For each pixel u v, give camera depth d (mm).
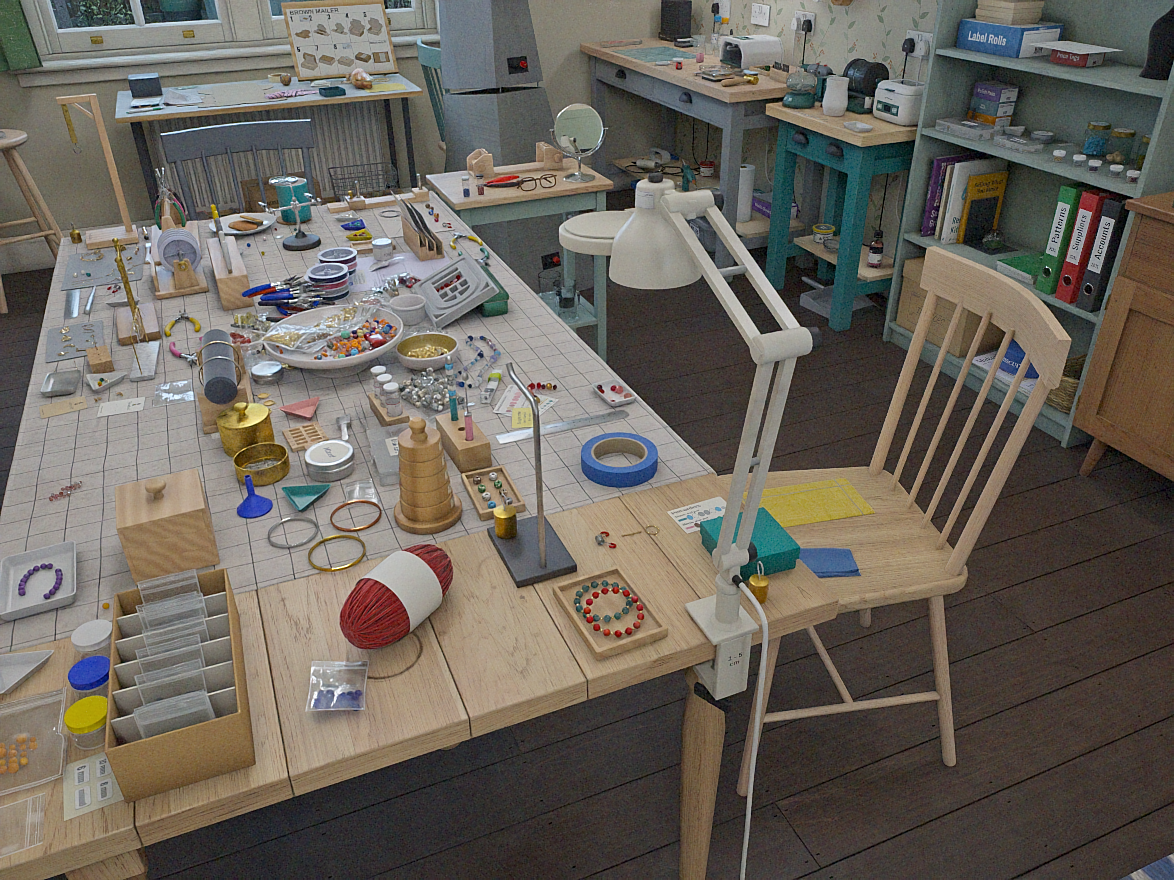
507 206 2770
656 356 3378
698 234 4386
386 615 993
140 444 1424
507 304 1829
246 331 1787
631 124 5099
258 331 1733
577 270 3915
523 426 1451
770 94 3606
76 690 955
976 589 2238
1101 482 2626
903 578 1577
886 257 3661
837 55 3811
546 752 1835
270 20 4259
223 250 1811
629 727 1886
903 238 3250
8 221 4150
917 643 2082
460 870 1617
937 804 1717
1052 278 2710
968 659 2036
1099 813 1695
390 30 4479
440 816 1712
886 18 3508
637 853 1640
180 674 911
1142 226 2281
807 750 1829
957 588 1578
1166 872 1587
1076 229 2599
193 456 1391
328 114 4375
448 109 3836
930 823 1683
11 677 1002
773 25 4169
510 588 1119
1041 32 2732
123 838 843
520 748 1845
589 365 1636
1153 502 2538
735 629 1037
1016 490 2598
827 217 3877
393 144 4469
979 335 1582
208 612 1020
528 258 3767
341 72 4115
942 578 1575
